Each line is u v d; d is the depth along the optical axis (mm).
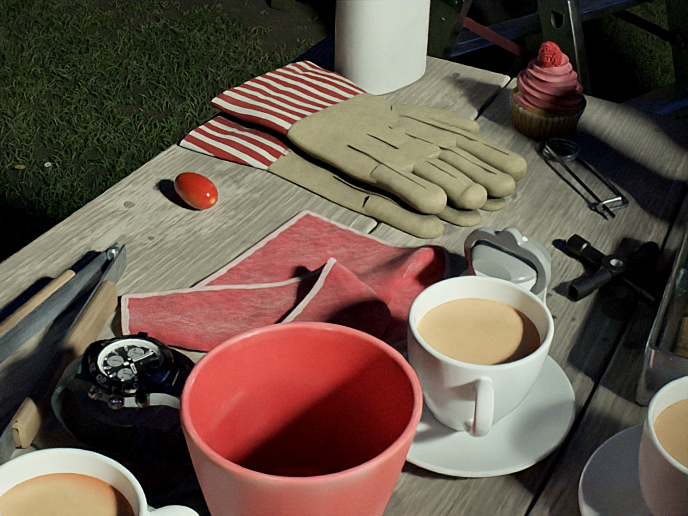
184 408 436
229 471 404
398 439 411
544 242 693
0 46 3106
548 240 695
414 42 902
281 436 505
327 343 486
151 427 553
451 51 2286
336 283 631
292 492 397
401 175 737
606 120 847
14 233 2226
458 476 505
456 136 787
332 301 619
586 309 622
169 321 624
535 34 2538
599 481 476
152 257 702
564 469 501
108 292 633
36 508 428
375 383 473
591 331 602
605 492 470
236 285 662
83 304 656
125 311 641
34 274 687
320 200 759
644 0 1973
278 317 620
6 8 3398
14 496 435
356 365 481
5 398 576
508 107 877
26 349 616
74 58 3013
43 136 2592
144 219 745
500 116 863
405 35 891
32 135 2618
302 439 506
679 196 733
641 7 3203
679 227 696
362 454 487
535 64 822
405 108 830
